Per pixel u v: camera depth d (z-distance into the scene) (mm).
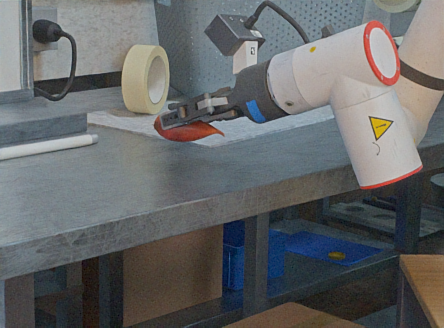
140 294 2660
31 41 1766
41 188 1362
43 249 1178
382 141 1298
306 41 1417
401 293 1531
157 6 1985
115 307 2489
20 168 1460
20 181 1393
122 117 1793
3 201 1301
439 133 1744
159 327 2651
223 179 1426
